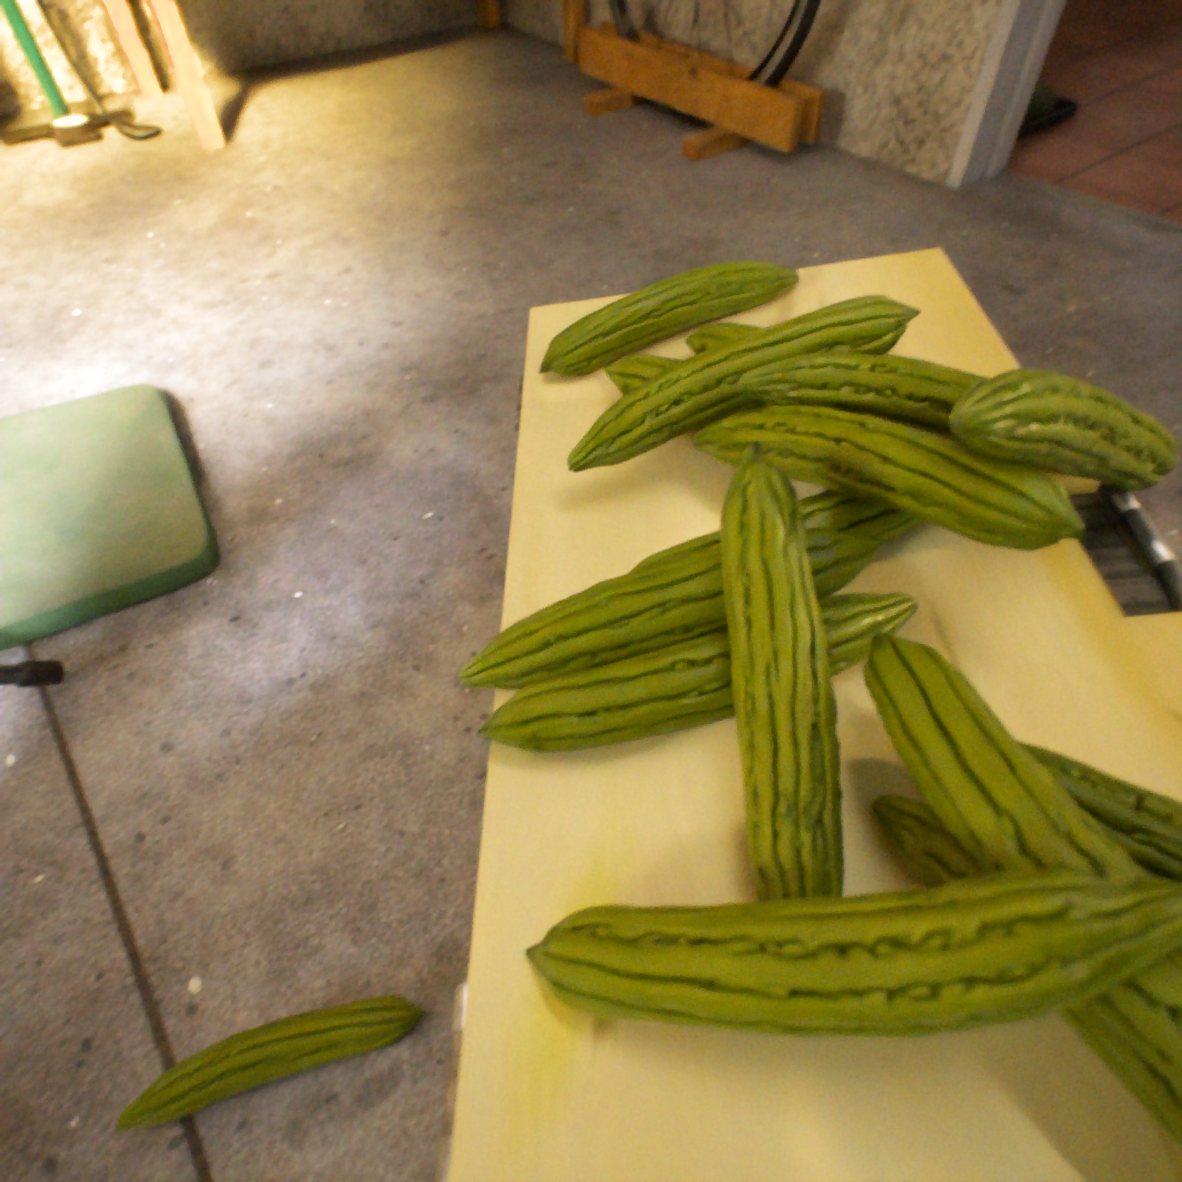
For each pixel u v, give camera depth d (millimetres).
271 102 1965
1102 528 372
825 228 1444
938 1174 227
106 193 1602
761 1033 224
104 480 945
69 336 1234
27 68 1891
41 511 910
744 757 283
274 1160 525
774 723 276
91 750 736
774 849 264
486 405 1095
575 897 293
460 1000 281
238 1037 545
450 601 851
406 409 1092
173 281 1351
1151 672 321
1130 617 339
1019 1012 192
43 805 700
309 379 1145
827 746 273
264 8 2092
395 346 1202
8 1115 547
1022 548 298
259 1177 520
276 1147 530
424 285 1330
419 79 2073
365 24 2253
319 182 1630
